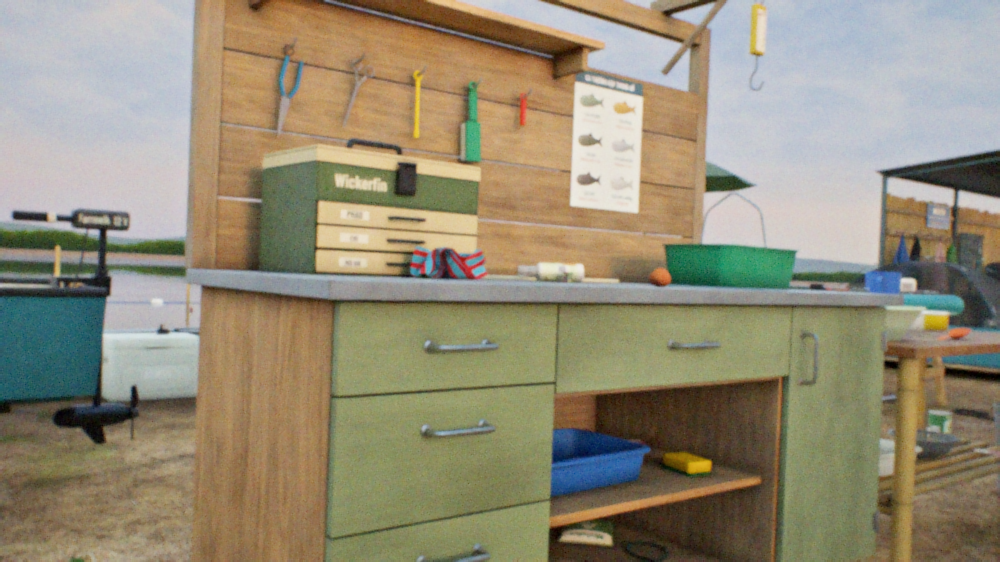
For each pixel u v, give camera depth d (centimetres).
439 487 137.1
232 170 179.6
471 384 140.3
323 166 156.6
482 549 141.1
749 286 225.0
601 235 248.1
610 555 210.9
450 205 176.4
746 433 205.5
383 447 130.3
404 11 199.6
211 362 169.6
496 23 206.3
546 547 152.0
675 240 268.5
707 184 839.5
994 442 468.0
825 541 209.5
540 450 150.3
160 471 332.4
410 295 128.7
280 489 140.4
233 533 157.4
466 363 139.5
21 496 290.9
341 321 125.1
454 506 139.0
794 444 199.6
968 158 976.7
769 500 199.8
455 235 176.8
